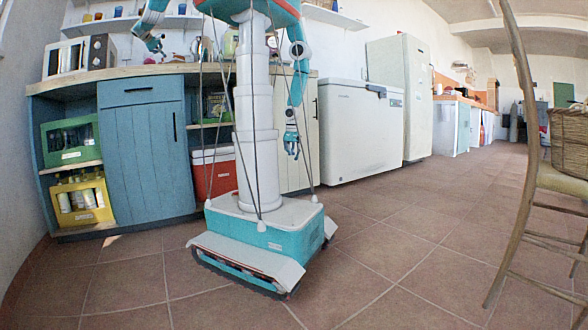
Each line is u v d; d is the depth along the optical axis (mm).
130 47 1230
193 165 1266
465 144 3156
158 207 1068
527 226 824
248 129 735
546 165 419
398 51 2119
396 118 2065
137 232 1049
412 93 2125
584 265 340
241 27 691
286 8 698
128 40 1212
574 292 278
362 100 1757
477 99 4235
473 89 5481
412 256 827
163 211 1086
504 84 5252
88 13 946
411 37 2027
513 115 5028
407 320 515
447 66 4068
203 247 747
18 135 521
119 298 553
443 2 3133
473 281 596
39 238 623
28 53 500
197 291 670
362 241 992
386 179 1966
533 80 4286
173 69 997
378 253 883
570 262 422
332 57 2267
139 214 1010
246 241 771
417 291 625
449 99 2812
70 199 959
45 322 283
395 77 2228
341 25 2204
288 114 1026
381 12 2627
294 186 1546
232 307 612
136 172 980
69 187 819
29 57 522
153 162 1028
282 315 587
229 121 1395
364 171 1895
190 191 1180
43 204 674
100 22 918
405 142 2280
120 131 904
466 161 2562
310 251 751
